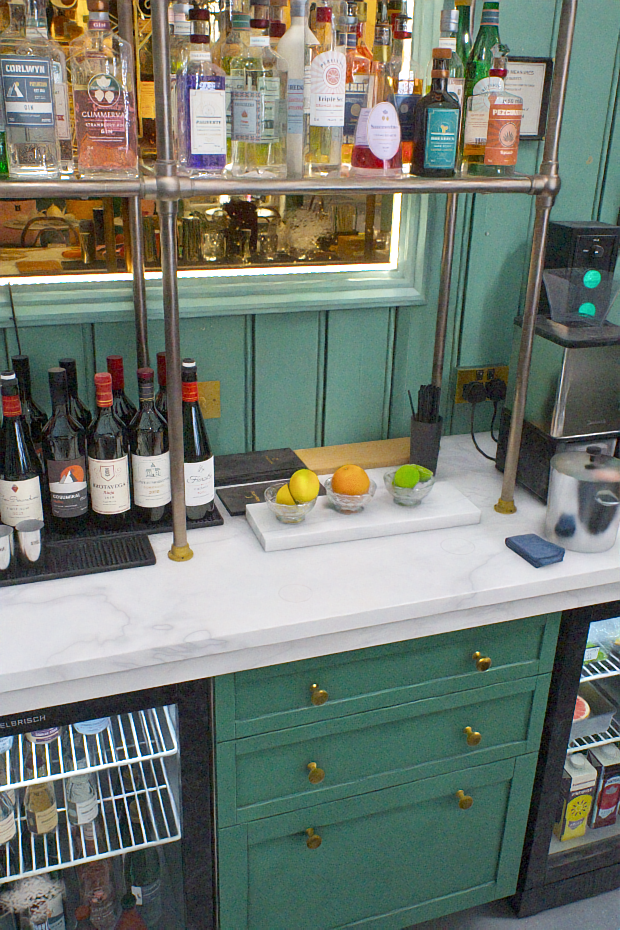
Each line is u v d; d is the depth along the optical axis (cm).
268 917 170.3
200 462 164.5
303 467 192.9
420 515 170.2
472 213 198.5
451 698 162.8
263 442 202.5
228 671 140.9
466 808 171.3
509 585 152.7
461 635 157.4
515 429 172.3
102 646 132.7
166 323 140.9
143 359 177.4
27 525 152.4
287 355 196.1
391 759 164.7
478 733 164.9
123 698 138.6
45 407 182.3
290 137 148.3
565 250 195.0
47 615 140.0
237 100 137.5
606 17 190.3
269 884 166.8
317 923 175.8
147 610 142.1
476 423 220.6
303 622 140.6
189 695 142.7
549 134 150.8
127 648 132.4
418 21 175.0
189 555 158.0
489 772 174.5
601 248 194.2
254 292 184.6
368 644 148.5
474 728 169.1
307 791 160.3
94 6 124.4
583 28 189.6
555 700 173.8
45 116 126.9
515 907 198.5
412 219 190.2
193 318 185.5
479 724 169.1
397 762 165.6
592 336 171.1
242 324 189.7
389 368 206.1
